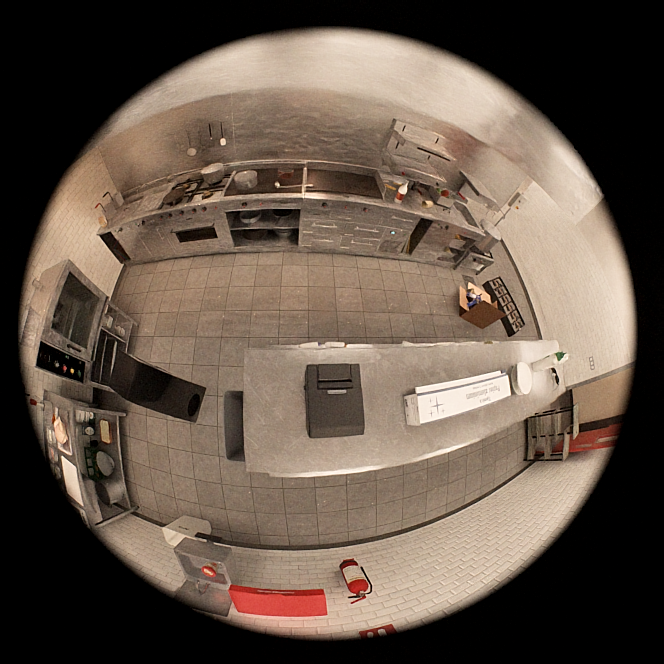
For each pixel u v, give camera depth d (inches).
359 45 11.23
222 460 65.91
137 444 59.23
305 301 92.80
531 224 102.61
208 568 25.12
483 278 118.27
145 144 41.80
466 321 102.71
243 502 60.89
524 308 118.72
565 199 31.51
